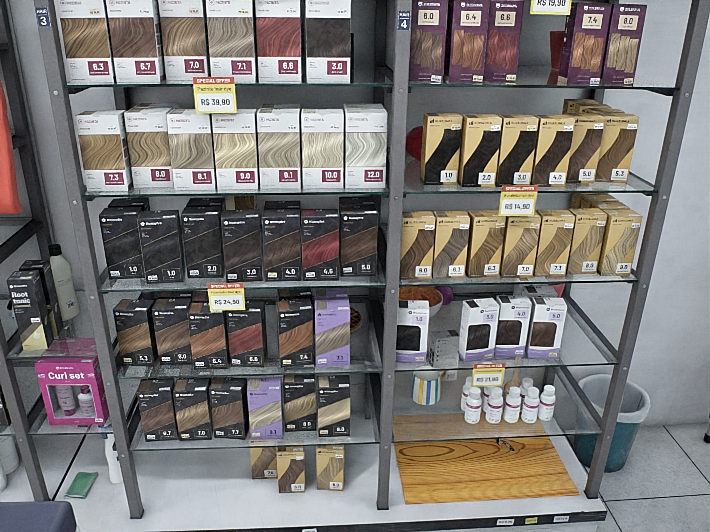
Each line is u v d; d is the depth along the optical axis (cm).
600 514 175.2
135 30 121.1
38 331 153.4
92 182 132.8
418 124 175.2
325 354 155.4
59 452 194.5
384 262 159.3
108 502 175.5
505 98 173.7
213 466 190.3
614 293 204.6
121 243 142.8
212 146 132.0
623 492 198.7
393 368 154.8
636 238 147.6
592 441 203.9
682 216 194.4
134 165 134.4
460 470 189.6
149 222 138.0
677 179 188.9
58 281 165.1
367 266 148.5
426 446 199.8
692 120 181.3
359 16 162.0
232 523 169.5
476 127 134.0
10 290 147.8
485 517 172.6
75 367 158.8
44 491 172.0
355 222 143.5
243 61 124.6
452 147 137.6
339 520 171.1
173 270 143.7
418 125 175.3
